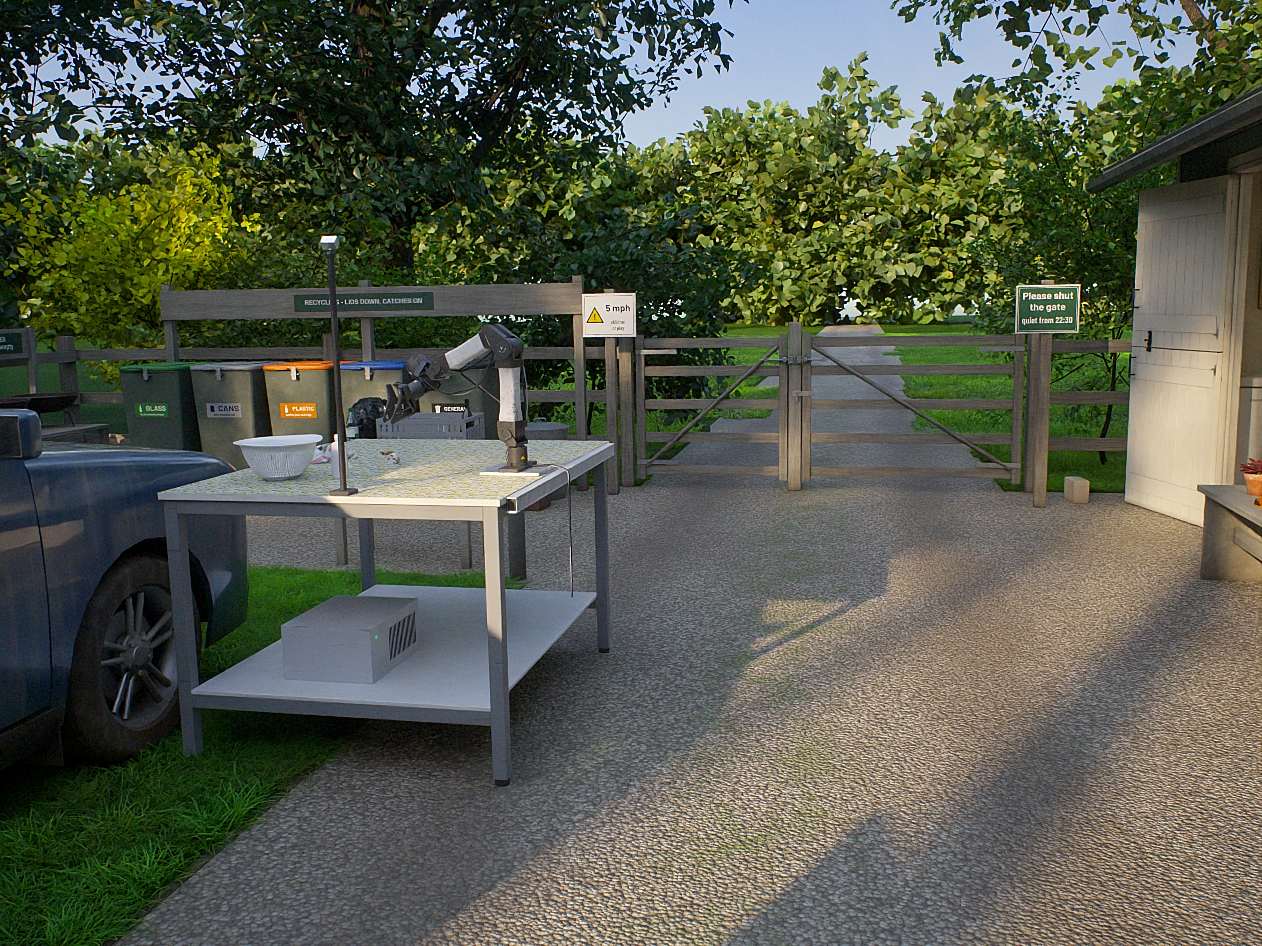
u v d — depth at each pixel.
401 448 4.254
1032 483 7.908
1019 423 7.816
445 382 7.690
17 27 11.288
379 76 10.557
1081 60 12.280
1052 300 7.137
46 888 2.682
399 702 3.268
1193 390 6.654
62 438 9.068
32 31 10.463
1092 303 8.661
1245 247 6.309
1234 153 6.257
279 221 13.614
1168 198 6.855
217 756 3.421
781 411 8.113
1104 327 8.360
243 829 2.996
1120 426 11.248
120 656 3.403
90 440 9.366
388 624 3.526
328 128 11.161
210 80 11.599
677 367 8.217
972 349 28.634
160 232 10.105
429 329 8.744
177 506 3.319
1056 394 7.877
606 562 4.404
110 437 9.326
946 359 24.191
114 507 3.278
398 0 14.431
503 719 3.208
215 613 3.835
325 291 8.445
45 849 2.826
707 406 8.218
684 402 8.245
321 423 7.926
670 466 8.336
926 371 7.891
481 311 8.241
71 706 3.180
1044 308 7.153
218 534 3.816
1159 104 10.109
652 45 11.114
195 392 8.057
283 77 10.257
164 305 8.710
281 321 9.338
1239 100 4.880
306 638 3.448
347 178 11.269
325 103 10.849
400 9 11.063
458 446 4.285
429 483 3.404
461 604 4.326
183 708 3.418
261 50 10.736
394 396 3.661
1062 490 7.914
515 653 3.707
